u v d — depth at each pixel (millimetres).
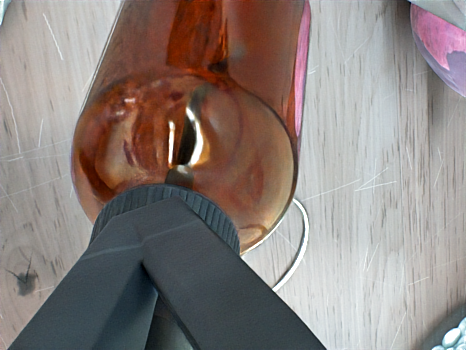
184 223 158
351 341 530
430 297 552
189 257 145
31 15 355
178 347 166
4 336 407
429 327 563
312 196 469
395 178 495
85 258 160
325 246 488
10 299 401
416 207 513
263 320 120
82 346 138
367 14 440
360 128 467
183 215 162
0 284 396
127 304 149
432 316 560
